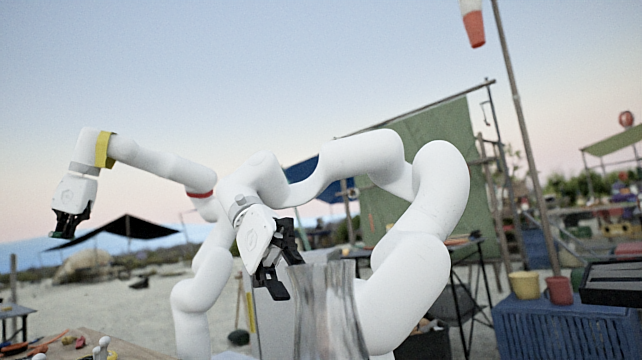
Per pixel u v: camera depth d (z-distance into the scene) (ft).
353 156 2.295
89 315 22.184
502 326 6.412
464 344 6.589
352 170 2.339
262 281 1.949
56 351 3.366
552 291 6.103
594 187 49.977
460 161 1.987
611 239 20.784
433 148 2.056
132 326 16.562
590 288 2.660
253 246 1.995
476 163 8.376
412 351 4.692
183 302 3.237
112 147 3.244
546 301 6.389
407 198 2.469
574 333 5.667
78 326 18.790
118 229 63.869
